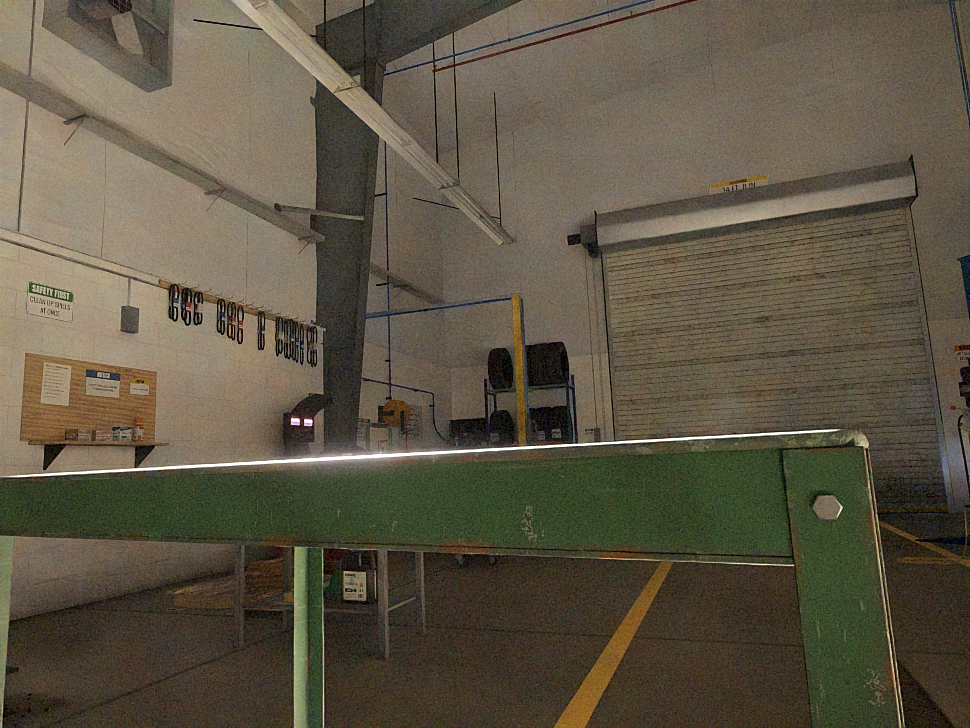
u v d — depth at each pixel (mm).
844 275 9533
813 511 287
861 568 275
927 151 9526
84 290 5025
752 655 2895
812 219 9664
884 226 9425
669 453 325
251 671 2965
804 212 9442
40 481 626
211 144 6694
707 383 10022
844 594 277
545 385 10337
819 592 282
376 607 3207
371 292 9498
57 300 4807
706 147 10694
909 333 9143
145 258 5776
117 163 5592
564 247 11354
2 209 4649
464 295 11912
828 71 10167
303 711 1013
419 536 396
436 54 9664
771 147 10338
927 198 9477
